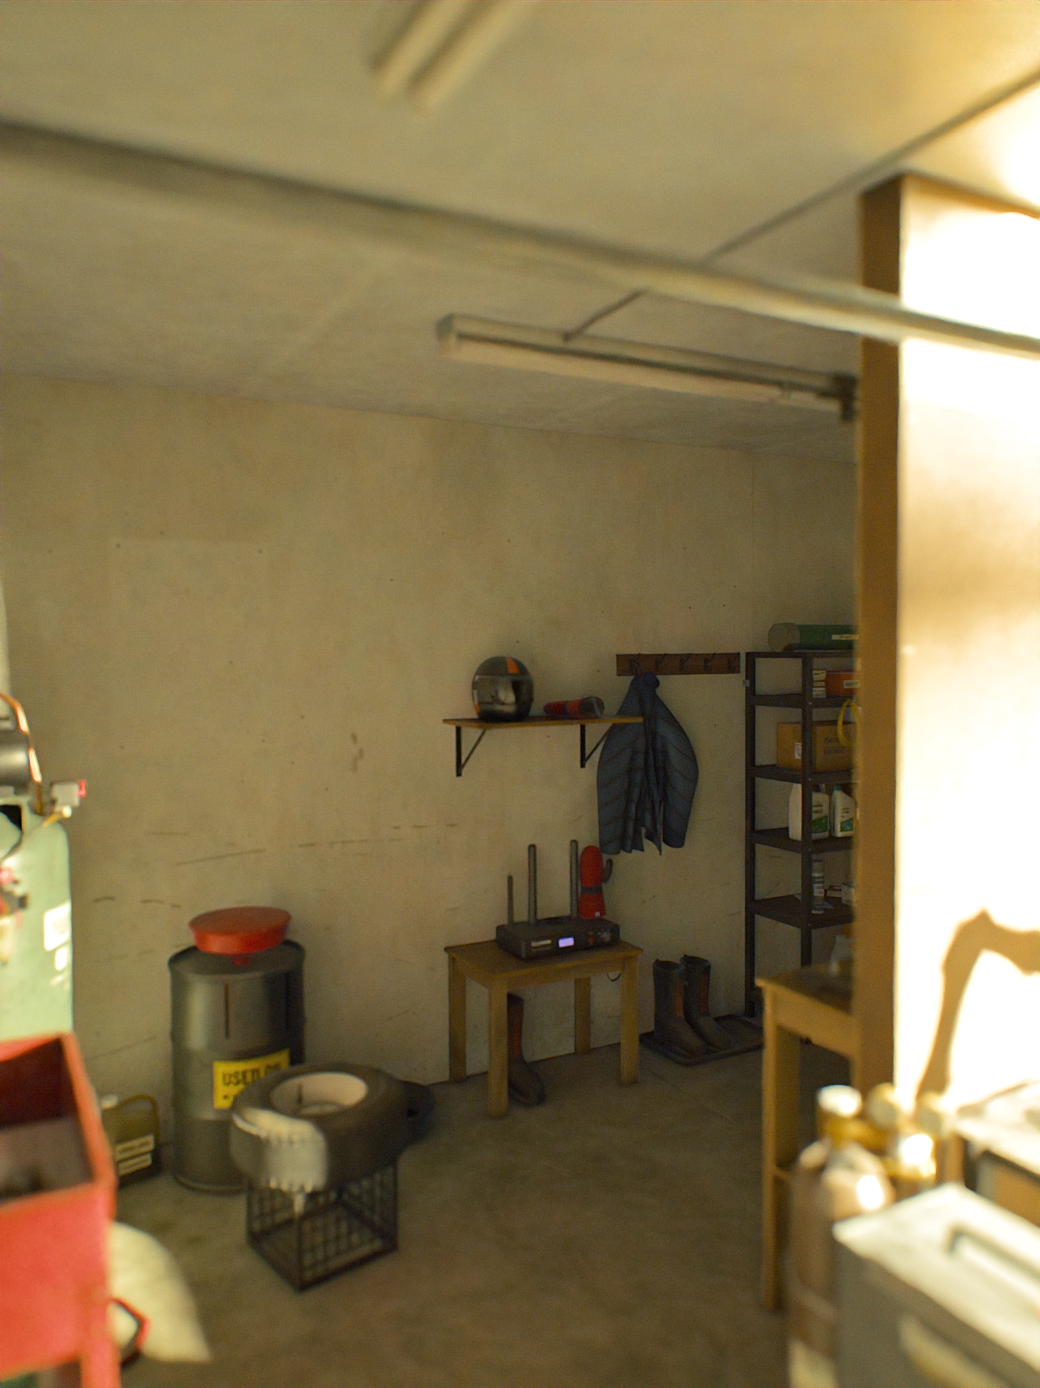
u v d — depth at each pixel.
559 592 4.479
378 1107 2.977
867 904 2.139
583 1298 2.848
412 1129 3.727
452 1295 2.865
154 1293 2.882
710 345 3.197
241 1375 2.554
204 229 2.291
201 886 3.801
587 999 4.557
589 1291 2.879
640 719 4.285
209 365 3.387
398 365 3.401
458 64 1.467
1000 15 1.530
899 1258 1.594
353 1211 3.266
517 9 1.341
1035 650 2.236
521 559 4.387
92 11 1.507
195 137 1.879
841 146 1.928
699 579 4.833
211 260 2.474
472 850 4.318
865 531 2.121
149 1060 3.732
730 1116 3.945
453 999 4.249
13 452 3.467
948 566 2.100
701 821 4.881
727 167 2.010
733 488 4.912
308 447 3.940
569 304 2.807
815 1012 2.616
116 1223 3.235
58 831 3.147
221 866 3.833
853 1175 1.802
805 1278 1.807
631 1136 3.789
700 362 3.271
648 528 4.689
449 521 4.225
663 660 4.726
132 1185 3.464
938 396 2.072
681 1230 3.177
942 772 2.110
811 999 2.609
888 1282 1.571
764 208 2.199
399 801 4.158
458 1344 2.663
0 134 1.157
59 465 3.535
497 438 4.316
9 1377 2.200
